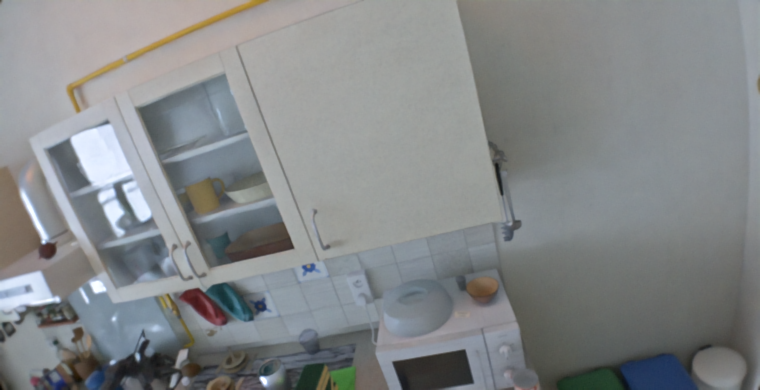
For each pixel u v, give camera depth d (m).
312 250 1.169
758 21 0.994
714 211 1.346
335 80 0.983
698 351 1.585
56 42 1.339
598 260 1.463
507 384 1.133
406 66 0.955
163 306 1.740
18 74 1.399
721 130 1.238
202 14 1.268
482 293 1.231
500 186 1.264
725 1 1.081
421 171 1.048
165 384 1.633
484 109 1.302
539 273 1.505
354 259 1.549
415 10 0.907
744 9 1.050
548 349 1.636
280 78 0.993
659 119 1.252
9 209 1.538
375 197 1.088
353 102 0.998
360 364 1.458
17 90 1.426
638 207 1.372
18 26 1.323
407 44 0.936
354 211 1.109
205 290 1.677
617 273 1.476
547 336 1.611
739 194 1.311
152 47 1.288
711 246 1.398
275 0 1.234
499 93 1.278
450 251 1.499
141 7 1.272
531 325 1.597
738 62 1.146
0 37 1.343
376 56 0.953
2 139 1.520
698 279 1.454
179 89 1.030
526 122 1.304
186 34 1.296
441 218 1.093
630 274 1.473
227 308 1.632
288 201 1.117
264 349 1.725
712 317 1.514
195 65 0.999
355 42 0.945
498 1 1.177
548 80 1.248
